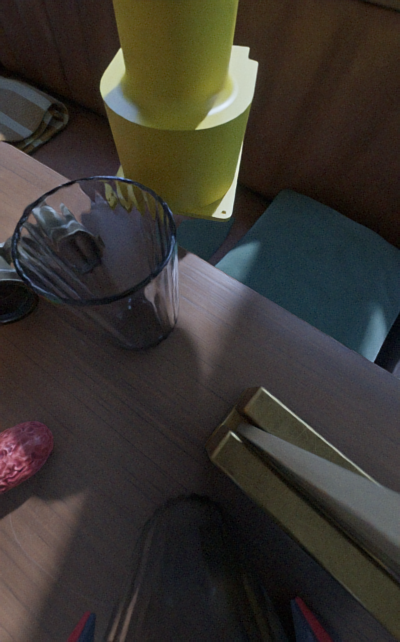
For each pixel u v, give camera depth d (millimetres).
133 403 157
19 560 125
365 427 156
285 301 391
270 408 125
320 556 103
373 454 151
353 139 414
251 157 538
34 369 163
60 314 179
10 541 128
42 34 610
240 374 167
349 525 74
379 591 99
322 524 107
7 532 129
